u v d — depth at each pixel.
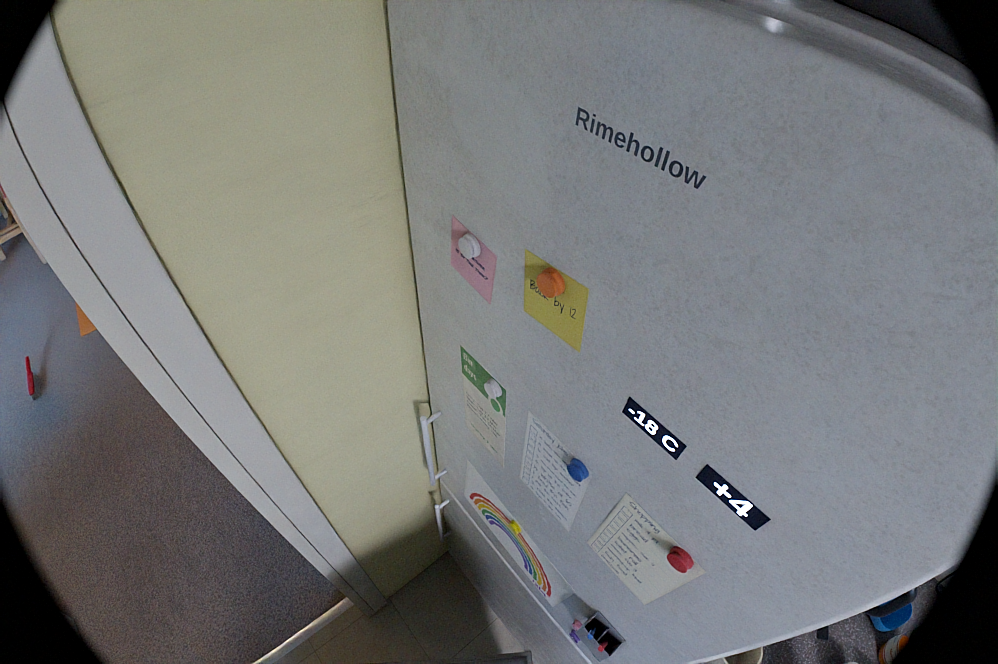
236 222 0.460
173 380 0.496
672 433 0.369
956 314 0.176
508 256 0.442
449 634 1.520
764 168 0.221
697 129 0.240
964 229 0.161
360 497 0.992
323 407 0.728
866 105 0.173
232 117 0.398
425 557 1.583
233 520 1.739
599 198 0.318
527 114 0.336
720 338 0.290
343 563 1.106
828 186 0.200
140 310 0.424
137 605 1.477
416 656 1.466
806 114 0.194
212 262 0.466
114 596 1.483
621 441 0.434
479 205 0.442
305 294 0.575
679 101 0.240
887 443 0.226
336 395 0.733
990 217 0.149
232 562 1.630
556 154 0.331
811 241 0.218
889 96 0.166
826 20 0.217
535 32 0.294
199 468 1.874
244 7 0.351
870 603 0.274
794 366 0.256
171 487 1.806
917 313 0.190
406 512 1.218
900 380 0.208
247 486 0.688
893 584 0.252
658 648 0.587
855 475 0.250
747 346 0.276
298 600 1.561
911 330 0.195
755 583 0.366
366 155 0.518
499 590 1.256
